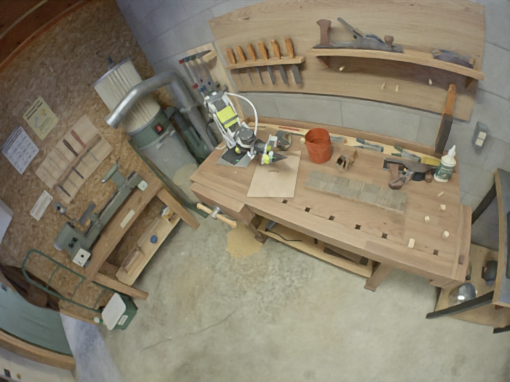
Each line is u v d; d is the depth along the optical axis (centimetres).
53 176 107.3
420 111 70.2
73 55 94.4
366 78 74.5
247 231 182.6
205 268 170.3
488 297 35.8
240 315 135.2
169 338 132.1
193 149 190.2
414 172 67.7
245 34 88.2
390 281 116.5
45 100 88.1
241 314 135.5
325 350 101.6
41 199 100.8
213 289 155.2
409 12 42.1
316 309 123.1
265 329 123.4
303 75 92.0
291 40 79.5
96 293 150.8
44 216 104.3
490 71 34.5
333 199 79.2
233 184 101.9
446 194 61.2
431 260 50.2
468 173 70.3
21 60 57.1
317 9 61.4
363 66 71.0
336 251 120.6
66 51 87.9
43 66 76.4
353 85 81.0
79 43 94.0
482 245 87.6
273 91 113.1
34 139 88.3
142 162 177.3
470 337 59.1
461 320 72.1
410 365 71.1
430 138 75.5
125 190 144.3
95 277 118.3
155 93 167.9
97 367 111.4
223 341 123.6
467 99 49.0
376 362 83.4
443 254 49.2
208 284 159.3
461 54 39.4
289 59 83.9
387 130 89.2
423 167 66.0
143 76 152.4
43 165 98.3
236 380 100.2
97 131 132.5
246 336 122.9
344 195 76.1
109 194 155.6
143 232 193.4
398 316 98.4
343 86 84.5
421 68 55.4
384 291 113.9
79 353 122.8
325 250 125.1
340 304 119.8
